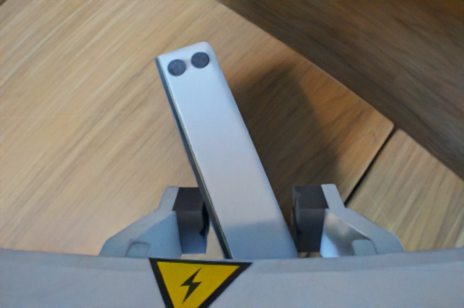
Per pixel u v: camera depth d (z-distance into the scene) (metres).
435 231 0.164
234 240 0.109
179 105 0.122
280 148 0.177
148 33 0.197
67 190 0.169
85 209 0.167
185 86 0.124
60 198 0.168
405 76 1.011
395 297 0.062
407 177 0.173
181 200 0.114
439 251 0.073
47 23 0.201
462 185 0.172
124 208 0.167
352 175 0.173
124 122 0.181
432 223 0.166
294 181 0.172
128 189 0.170
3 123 0.180
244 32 0.198
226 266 0.073
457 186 0.171
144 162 0.174
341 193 0.170
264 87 0.187
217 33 0.197
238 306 0.063
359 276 0.068
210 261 0.076
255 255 0.107
